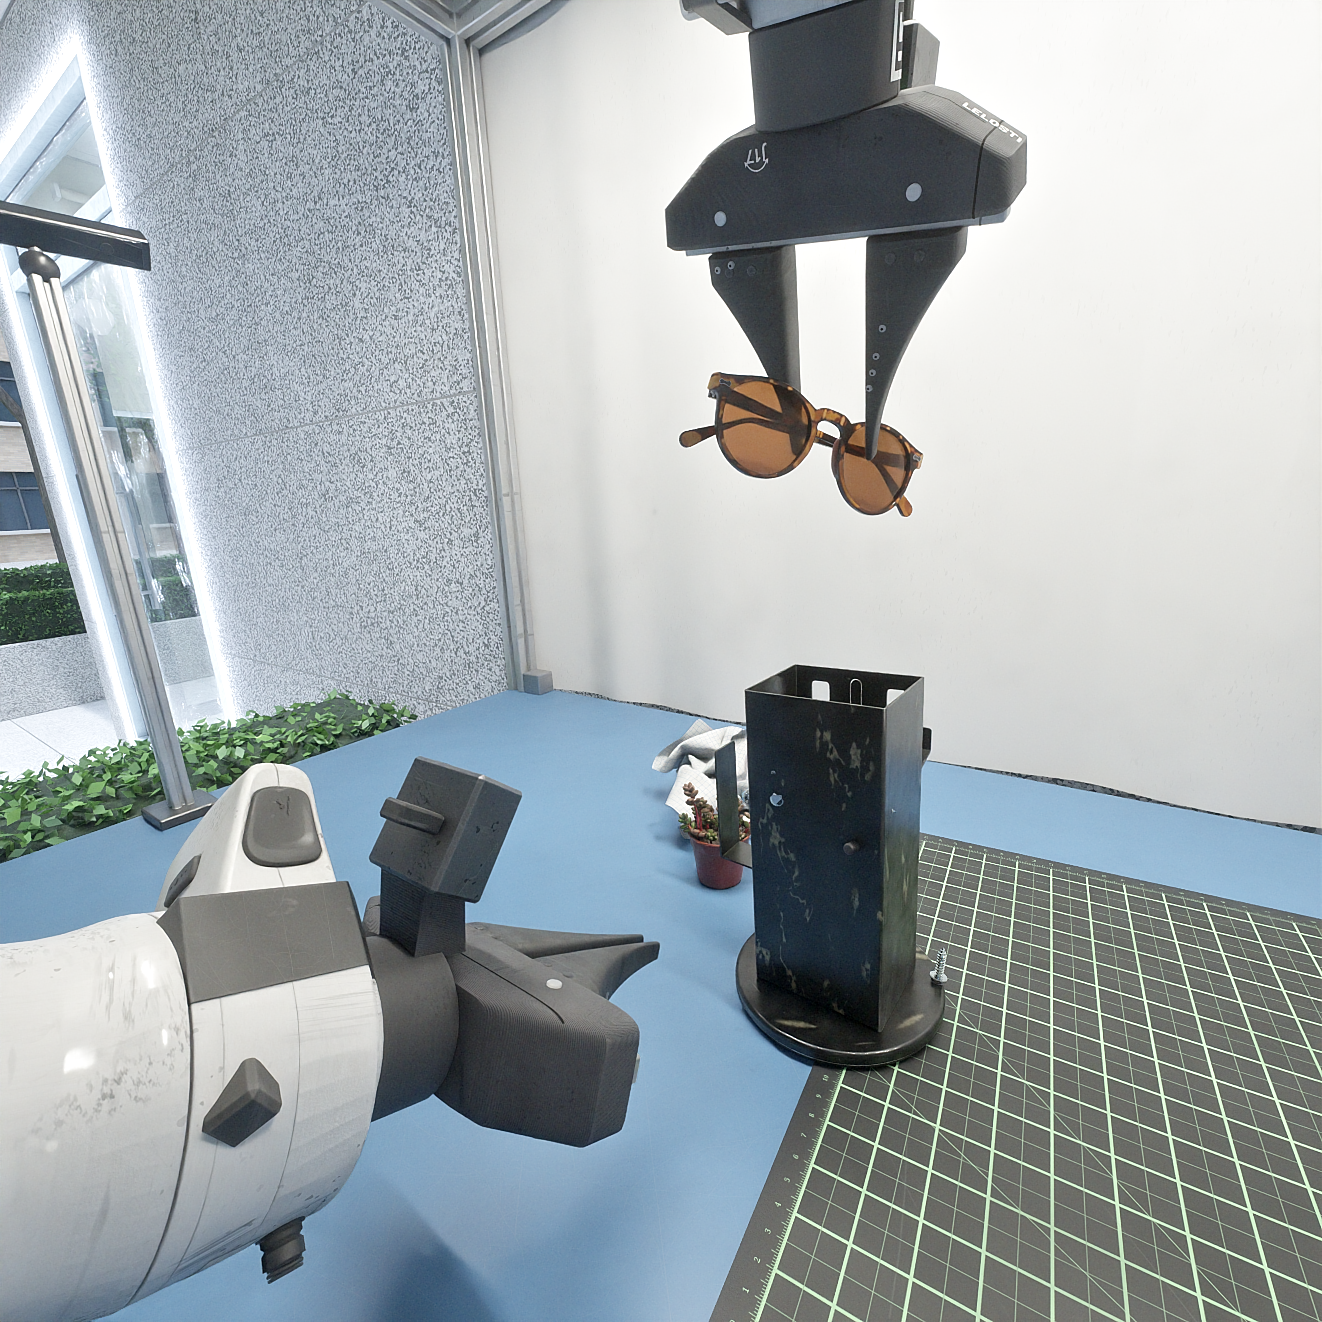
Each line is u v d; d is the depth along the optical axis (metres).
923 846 0.585
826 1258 0.273
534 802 0.709
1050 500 0.650
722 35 0.724
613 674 1.054
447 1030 0.210
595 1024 0.207
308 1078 0.159
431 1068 0.205
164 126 1.681
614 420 0.936
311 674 1.949
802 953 0.392
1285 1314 0.249
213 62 1.492
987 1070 0.358
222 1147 0.142
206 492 2.062
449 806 0.221
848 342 0.724
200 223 1.693
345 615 1.747
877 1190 0.299
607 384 0.926
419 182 1.211
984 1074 0.356
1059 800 0.663
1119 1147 0.314
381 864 0.226
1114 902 0.496
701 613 0.925
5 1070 0.123
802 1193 0.299
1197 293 0.554
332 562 1.720
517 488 1.060
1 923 0.533
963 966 0.436
